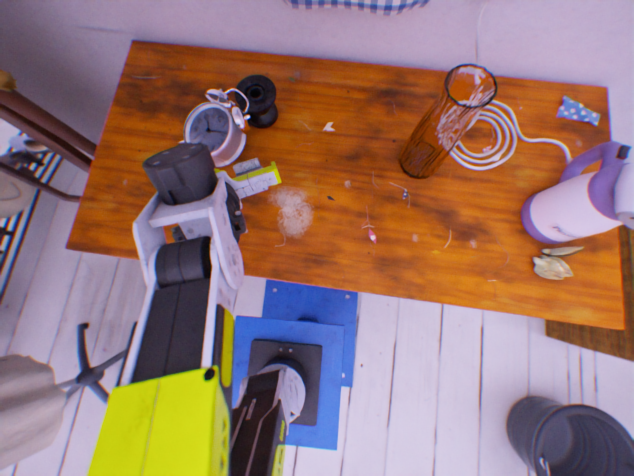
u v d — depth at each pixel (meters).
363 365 1.243
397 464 1.164
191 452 0.147
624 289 0.918
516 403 1.179
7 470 1.200
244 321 0.555
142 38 0.636
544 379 1.212
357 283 0.506
